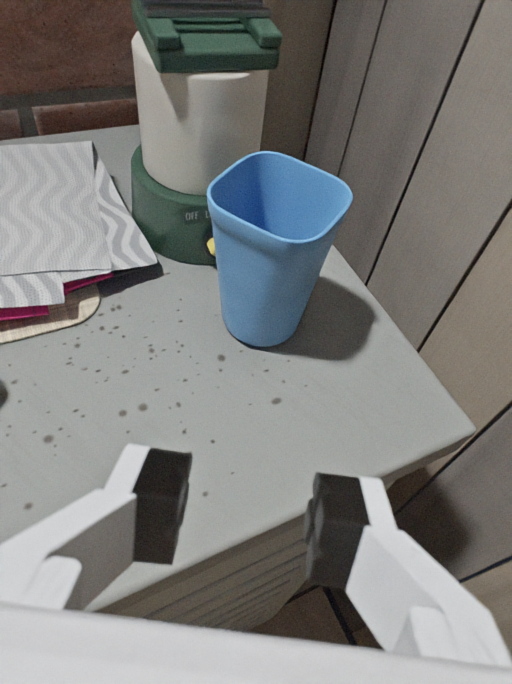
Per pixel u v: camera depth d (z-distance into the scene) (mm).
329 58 490
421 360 310
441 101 381
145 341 293
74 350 283
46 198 323
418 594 80
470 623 74
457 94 363
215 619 512
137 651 55
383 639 89
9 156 332
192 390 275
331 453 261
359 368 300
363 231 519
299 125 547
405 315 494
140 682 52
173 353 290
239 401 275
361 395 287
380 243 498
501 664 68
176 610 349
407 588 82
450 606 76
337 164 529
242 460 253
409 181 440
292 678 55
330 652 59
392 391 292
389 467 261
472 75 347
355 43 449
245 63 253
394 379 298
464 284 410
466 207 385
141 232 331
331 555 95
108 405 263
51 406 259
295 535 347
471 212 382
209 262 339
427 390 295
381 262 506
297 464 255
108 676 52
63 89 413
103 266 298
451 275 420
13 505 225
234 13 251
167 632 58
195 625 464
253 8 254
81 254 298
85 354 282
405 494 593
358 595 95
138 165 320
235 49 247
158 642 57
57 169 343
